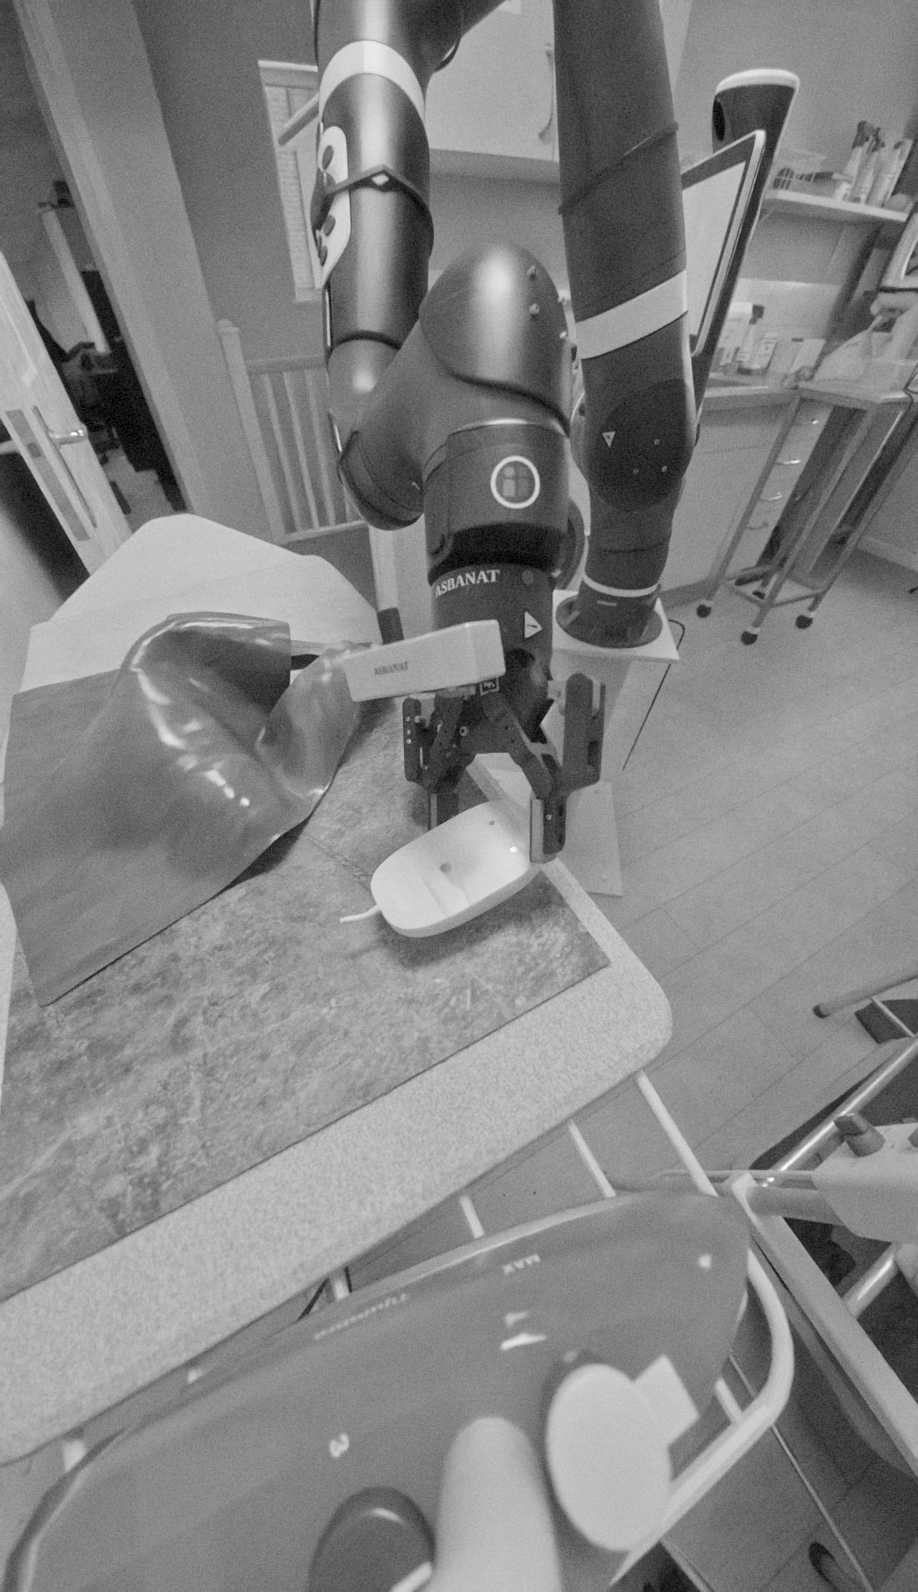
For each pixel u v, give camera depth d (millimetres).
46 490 701
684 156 1426
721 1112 931
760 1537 583
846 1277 757
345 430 324
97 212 1759
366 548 2881
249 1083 228
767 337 1939
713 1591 441
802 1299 391
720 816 1442
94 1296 179
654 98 308
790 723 1735
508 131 1049
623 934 1191
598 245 370
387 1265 789
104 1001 255
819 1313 378
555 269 1524
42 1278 181
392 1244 808
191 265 1970
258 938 279
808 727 1719
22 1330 172
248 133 2274
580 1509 104
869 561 2742
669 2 990
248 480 2657
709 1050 1008
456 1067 235
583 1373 120
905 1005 1050
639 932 1194
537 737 271
